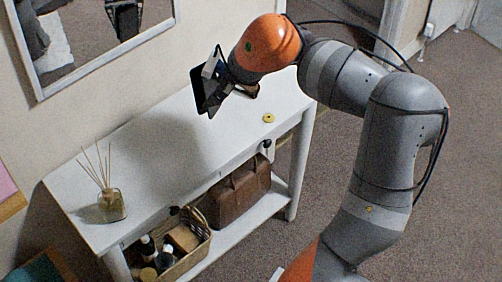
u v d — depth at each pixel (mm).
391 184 876
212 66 1264
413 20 2746
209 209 1921
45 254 1517
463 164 2465
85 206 1331
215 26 1595
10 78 1135
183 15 1461
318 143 2537
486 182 2391
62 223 1602
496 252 2129
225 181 1881
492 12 3348
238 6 1615
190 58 1602
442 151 2519
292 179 2005
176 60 1559
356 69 983
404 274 2072
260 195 2017
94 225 1294
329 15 3238
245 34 1145
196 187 1404
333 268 914
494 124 2654
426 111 846
